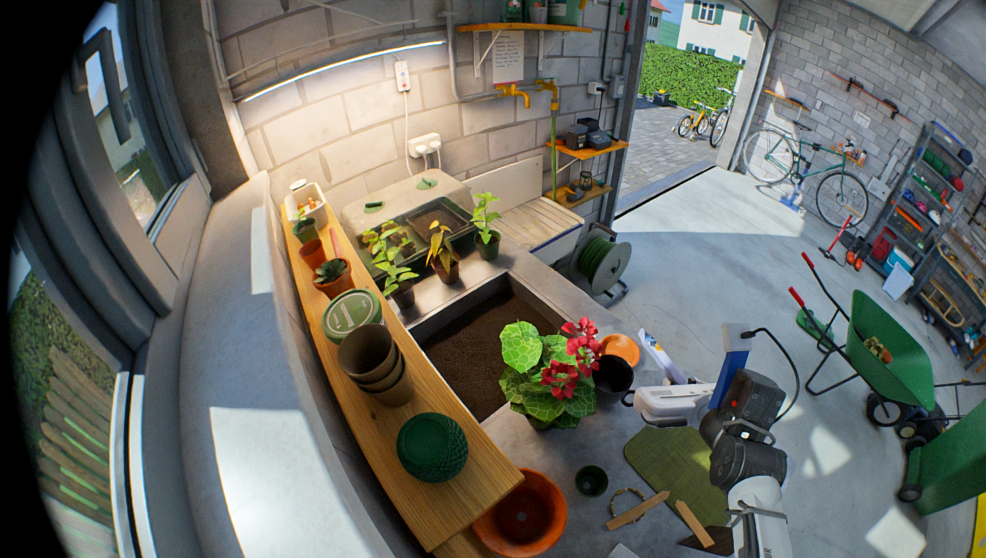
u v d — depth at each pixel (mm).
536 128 1277
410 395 348
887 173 2100
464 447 292
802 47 2118
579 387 474
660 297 2038
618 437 585
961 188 1153
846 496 1077
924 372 1009
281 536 115
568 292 839
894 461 1135
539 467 542
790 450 1319
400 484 285
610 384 648
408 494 279
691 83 5852
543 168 1471
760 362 1708
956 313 1795
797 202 3387
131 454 70
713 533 403
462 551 282
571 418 464
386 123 824
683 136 4663
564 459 554
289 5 364
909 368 1127
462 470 303
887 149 1978
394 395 313
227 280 254
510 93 990
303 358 358
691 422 408
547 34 967
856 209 2714
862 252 2453
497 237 901
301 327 437
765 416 286
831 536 948
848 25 1453
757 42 2374
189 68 201
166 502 77
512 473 305
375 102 750
